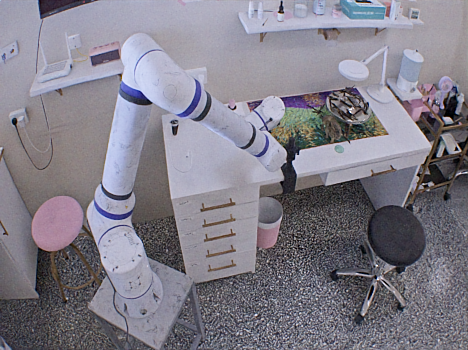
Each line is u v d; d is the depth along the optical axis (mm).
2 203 1658
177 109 987
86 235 2099
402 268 2085
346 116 1762
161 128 1949
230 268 2018
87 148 1898
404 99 1981
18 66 1447
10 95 1528
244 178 1597
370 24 1606
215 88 1870
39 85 1407
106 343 1830
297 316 1967
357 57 1944
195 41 1666
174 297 1369
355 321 1900
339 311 1977
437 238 2278
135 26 1533
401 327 1878
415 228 1709
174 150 1713
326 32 1734
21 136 1709
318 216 2428
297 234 2335
